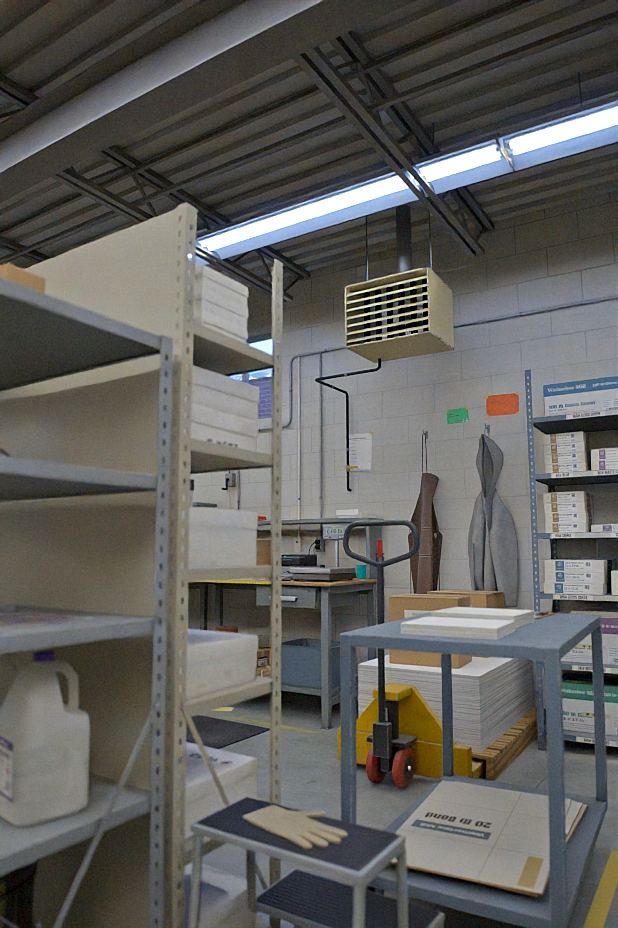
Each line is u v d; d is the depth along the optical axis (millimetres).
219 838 1325
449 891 1671
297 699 4695
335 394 4991
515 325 4287
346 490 4855
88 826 1176
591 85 3052
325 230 4531
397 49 2893
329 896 1529
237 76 2227
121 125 2486
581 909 1886
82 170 3826
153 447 1509
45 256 4870
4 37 2742
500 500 4156
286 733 3817
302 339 5210
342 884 1586
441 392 4524
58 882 1545
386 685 3097
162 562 1375
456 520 4375
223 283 1714
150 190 4003
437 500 4462
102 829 1192
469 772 2880
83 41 2831
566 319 4111
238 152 3619
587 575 3434
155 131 3484
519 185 3942
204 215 4251
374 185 3476
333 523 4816
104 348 1428
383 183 3434
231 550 1667
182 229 1526
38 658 1254
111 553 1550
